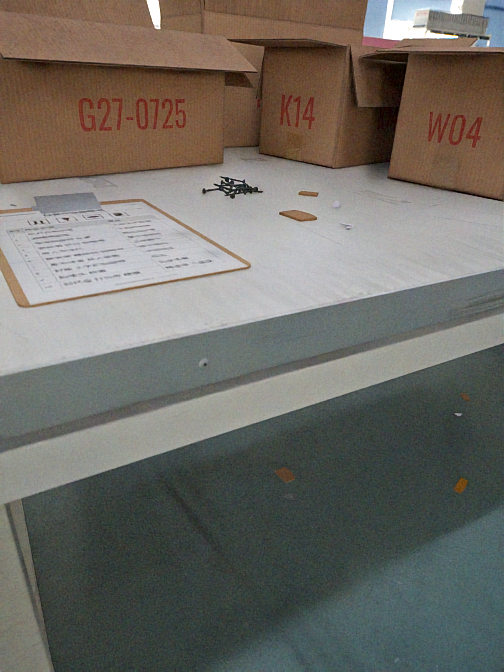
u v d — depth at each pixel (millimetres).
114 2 1039
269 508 1140
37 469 377
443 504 1177
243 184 828
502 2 10794
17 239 538
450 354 599
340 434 1388
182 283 460
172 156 973
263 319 404
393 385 1625
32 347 344
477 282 533
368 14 9336
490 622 924
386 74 1041
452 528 1115
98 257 501
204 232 608
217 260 510
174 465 1248
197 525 1087
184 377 390
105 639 862
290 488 1198
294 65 1058
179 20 1198
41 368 326
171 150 966
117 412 404
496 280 550
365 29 9443
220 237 593
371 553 1045
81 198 674
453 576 1006
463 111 853
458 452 1345
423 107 901
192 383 396
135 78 863
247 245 571
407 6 9674
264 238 598
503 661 862
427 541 1080
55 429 382
